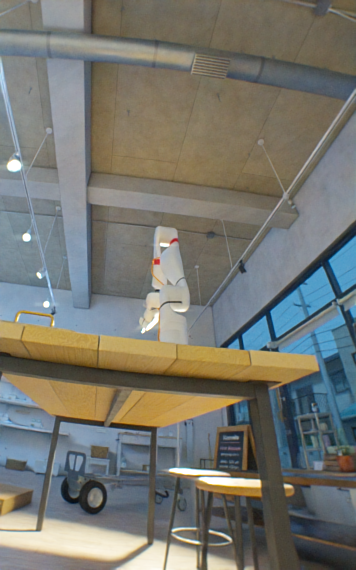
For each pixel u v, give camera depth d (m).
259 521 1.536
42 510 1.559
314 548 1.522
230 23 2.272
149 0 2.206
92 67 2.718
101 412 1.471
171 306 0.950
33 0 2.253
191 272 5.573
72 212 3.914
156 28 2.378
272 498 0.530
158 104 2.972
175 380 0.673
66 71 2.396
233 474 1.703
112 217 4.532
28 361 0.678
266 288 4.288
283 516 0.511
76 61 2.319
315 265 3.277
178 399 0.947
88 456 4.678
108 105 3.039
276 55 2.425
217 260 5.167
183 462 4.696
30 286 6.670
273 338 4.037
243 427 2.559
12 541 1.284
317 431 2.527
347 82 2.017
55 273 6.119
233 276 5.537
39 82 2.884
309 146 3.129
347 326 2.669
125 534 1.645
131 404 1.130
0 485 2.208
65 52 2.094
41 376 0.664
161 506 2.698
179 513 2.417
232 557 1.353
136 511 2.361
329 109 2.748
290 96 2.708
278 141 3.139
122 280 6.078
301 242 3.520
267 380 0.657
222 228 4.466
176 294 0.944
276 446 0.591
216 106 2.910
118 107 3.048
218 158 3.441
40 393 1.142
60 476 4.350
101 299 6.588
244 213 3.710
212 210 3.737
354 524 1.681
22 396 5.201
